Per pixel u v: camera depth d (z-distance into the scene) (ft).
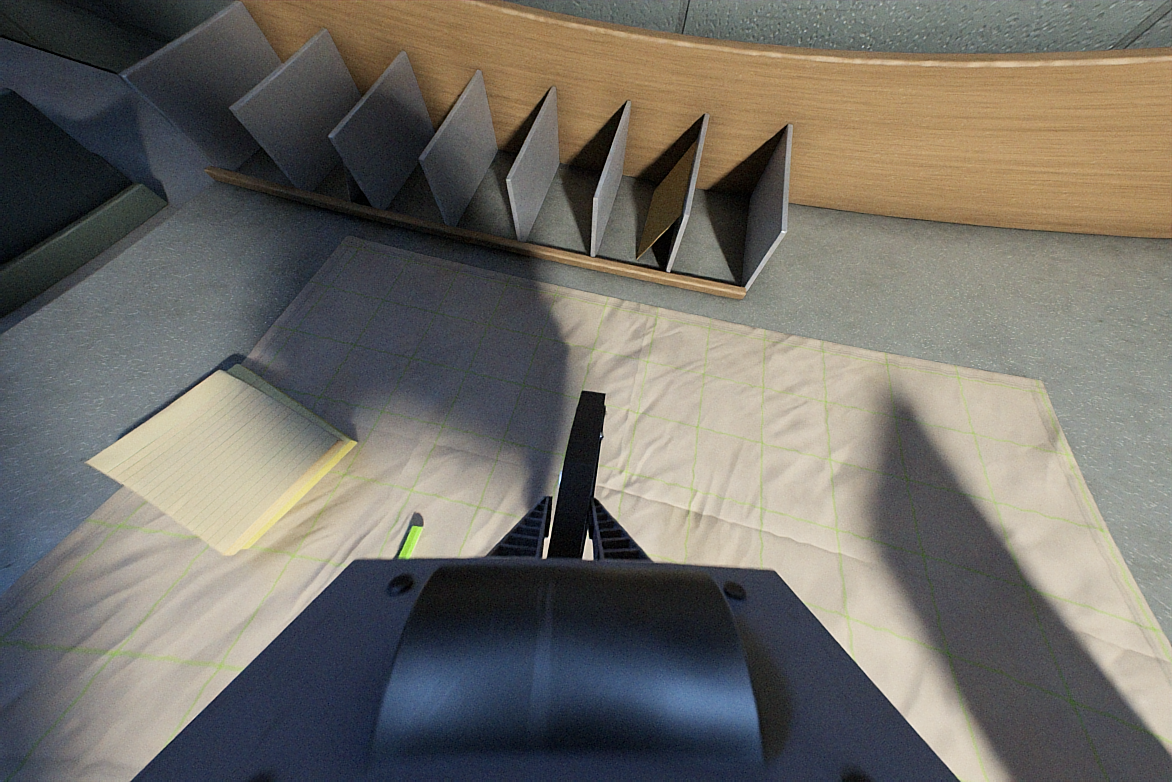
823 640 0.331
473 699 0.234
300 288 1.490
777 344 1.447
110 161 2.007
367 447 1.209
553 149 1.756
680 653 0.253
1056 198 1.628
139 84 1.481
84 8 2.138
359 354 1.364
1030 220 1.709
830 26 1.410
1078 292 1.595
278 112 1.552
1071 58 1.321
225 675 0.969
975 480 1.240
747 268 1.551
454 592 0.273
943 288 1.597
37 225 1.640
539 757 0.229
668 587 0.290
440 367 1.351
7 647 1.006
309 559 1.069
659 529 1.127
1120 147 1.477
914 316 1.529
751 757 0.237
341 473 1.172
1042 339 1.492
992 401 1.367
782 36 1.449
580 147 1.809
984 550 1.151
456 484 1.166
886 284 1.602
